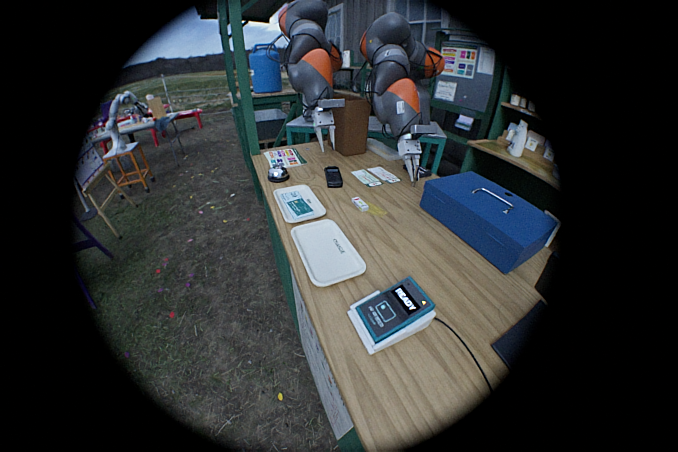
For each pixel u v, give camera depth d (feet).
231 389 3.210
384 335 1.032
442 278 1.425
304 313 1.948
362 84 8.903
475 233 1.581
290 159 3.149
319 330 1.172
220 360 3.586
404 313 1.072
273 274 5.165
